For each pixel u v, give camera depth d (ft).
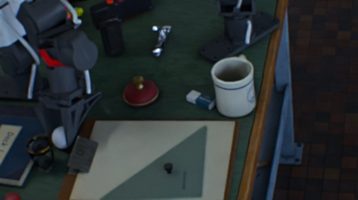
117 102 5.234
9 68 5.159
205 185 4.518
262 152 7.307
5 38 5.017
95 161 4.804
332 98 9.195
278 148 7.164
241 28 5.405
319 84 9.423
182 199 4.460
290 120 8.161
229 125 4.880
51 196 4.647
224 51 5.439
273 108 7.755
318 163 8.422
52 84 4.820
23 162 4.802
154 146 4.832
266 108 5.076
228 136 4.805
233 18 5.376
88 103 4.939
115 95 5.294
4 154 4.884
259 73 5.254
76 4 6.263
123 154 4.816
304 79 9.535
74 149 4.826
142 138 4.903
